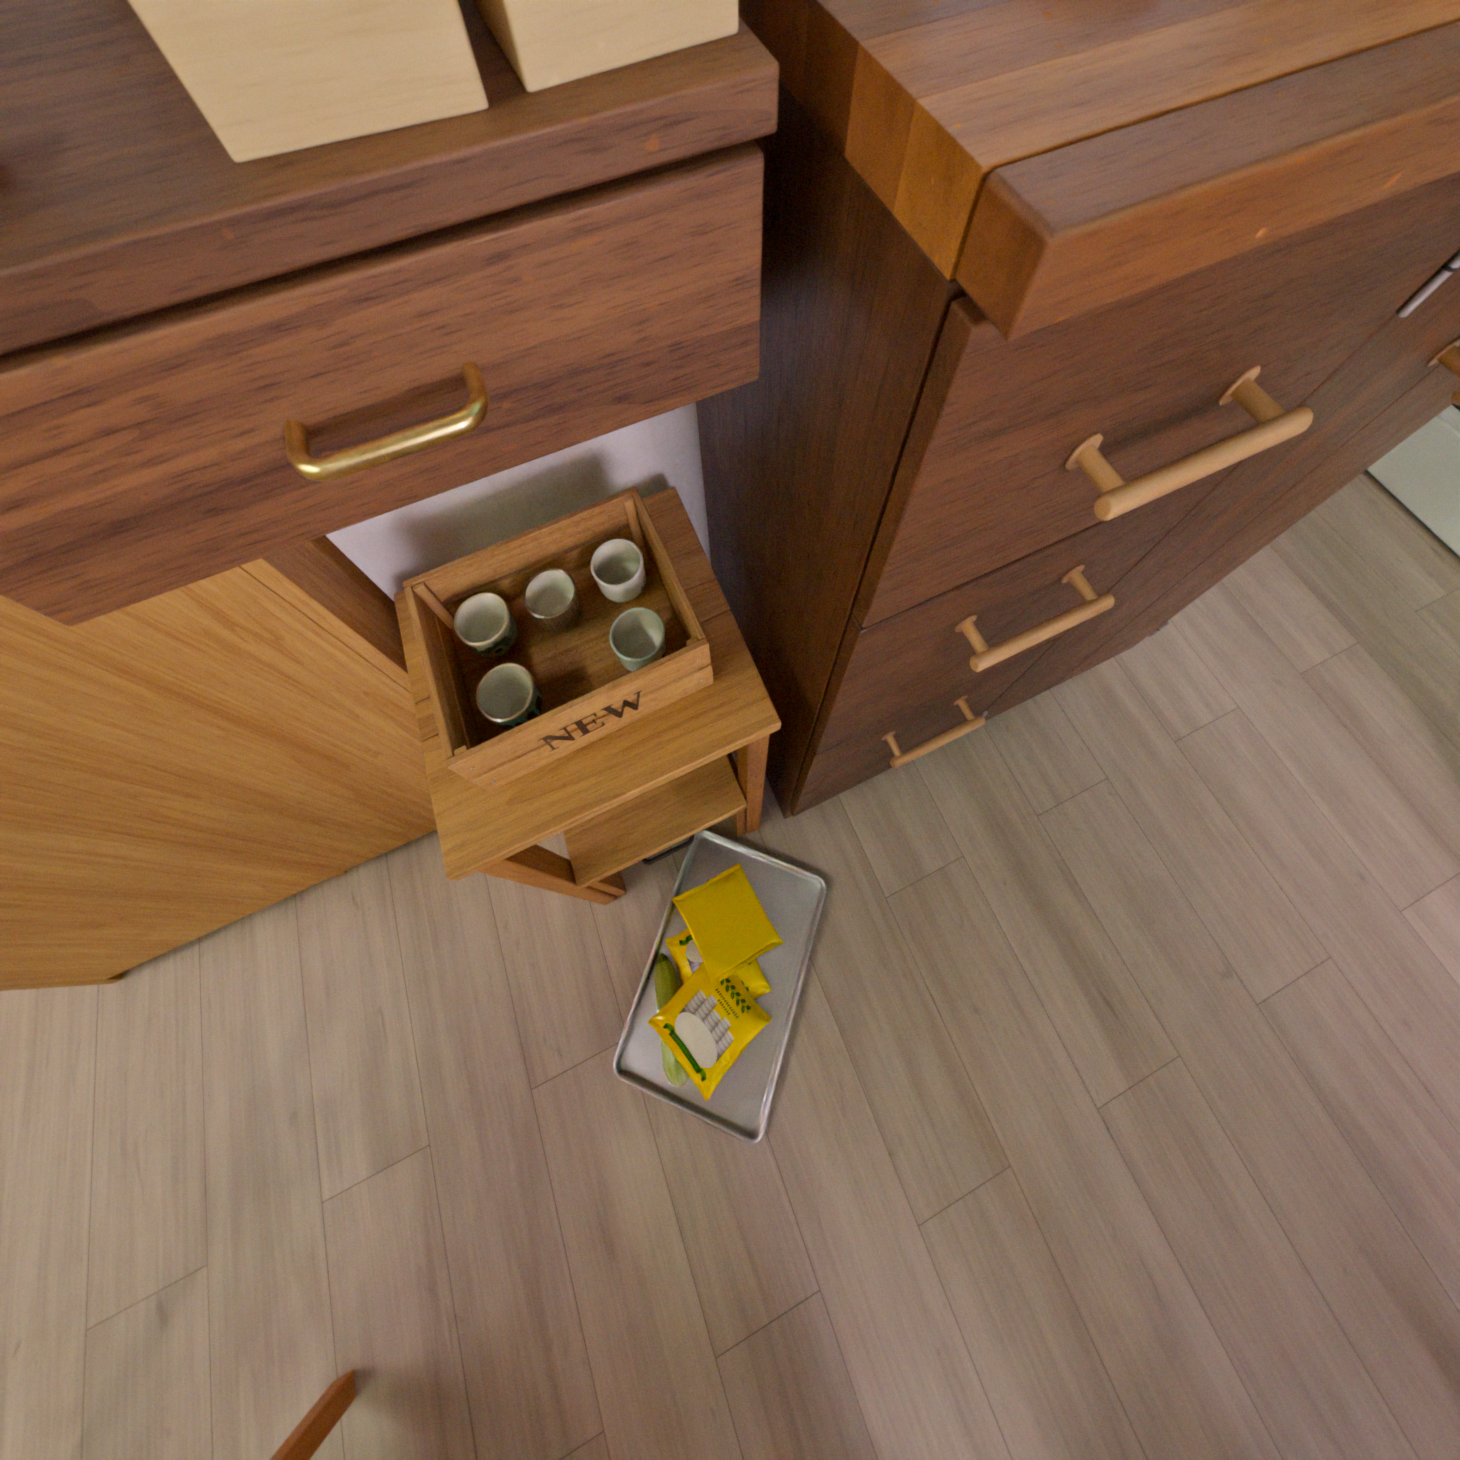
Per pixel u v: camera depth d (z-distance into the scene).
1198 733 1.077
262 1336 0.770
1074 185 0.158
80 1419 0.742
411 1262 0.797
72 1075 0.889
